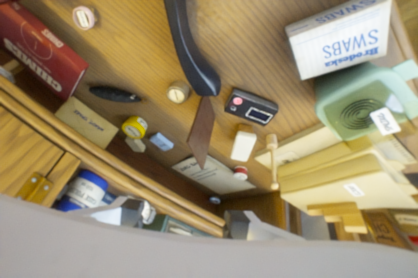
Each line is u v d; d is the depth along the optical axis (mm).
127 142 494
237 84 286
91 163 216
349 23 146
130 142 488
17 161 166
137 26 265
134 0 237
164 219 268
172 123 405
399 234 536
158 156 537
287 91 266
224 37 240
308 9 182
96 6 258
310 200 308
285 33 210
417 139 243
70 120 436
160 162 562
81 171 232
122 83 363
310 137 296
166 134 443
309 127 299
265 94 282
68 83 310
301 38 173
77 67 273
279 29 209
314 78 237
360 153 239
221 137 389
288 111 290
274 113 273
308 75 197
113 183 238
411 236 451
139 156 545
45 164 183
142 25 262
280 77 254
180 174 581
